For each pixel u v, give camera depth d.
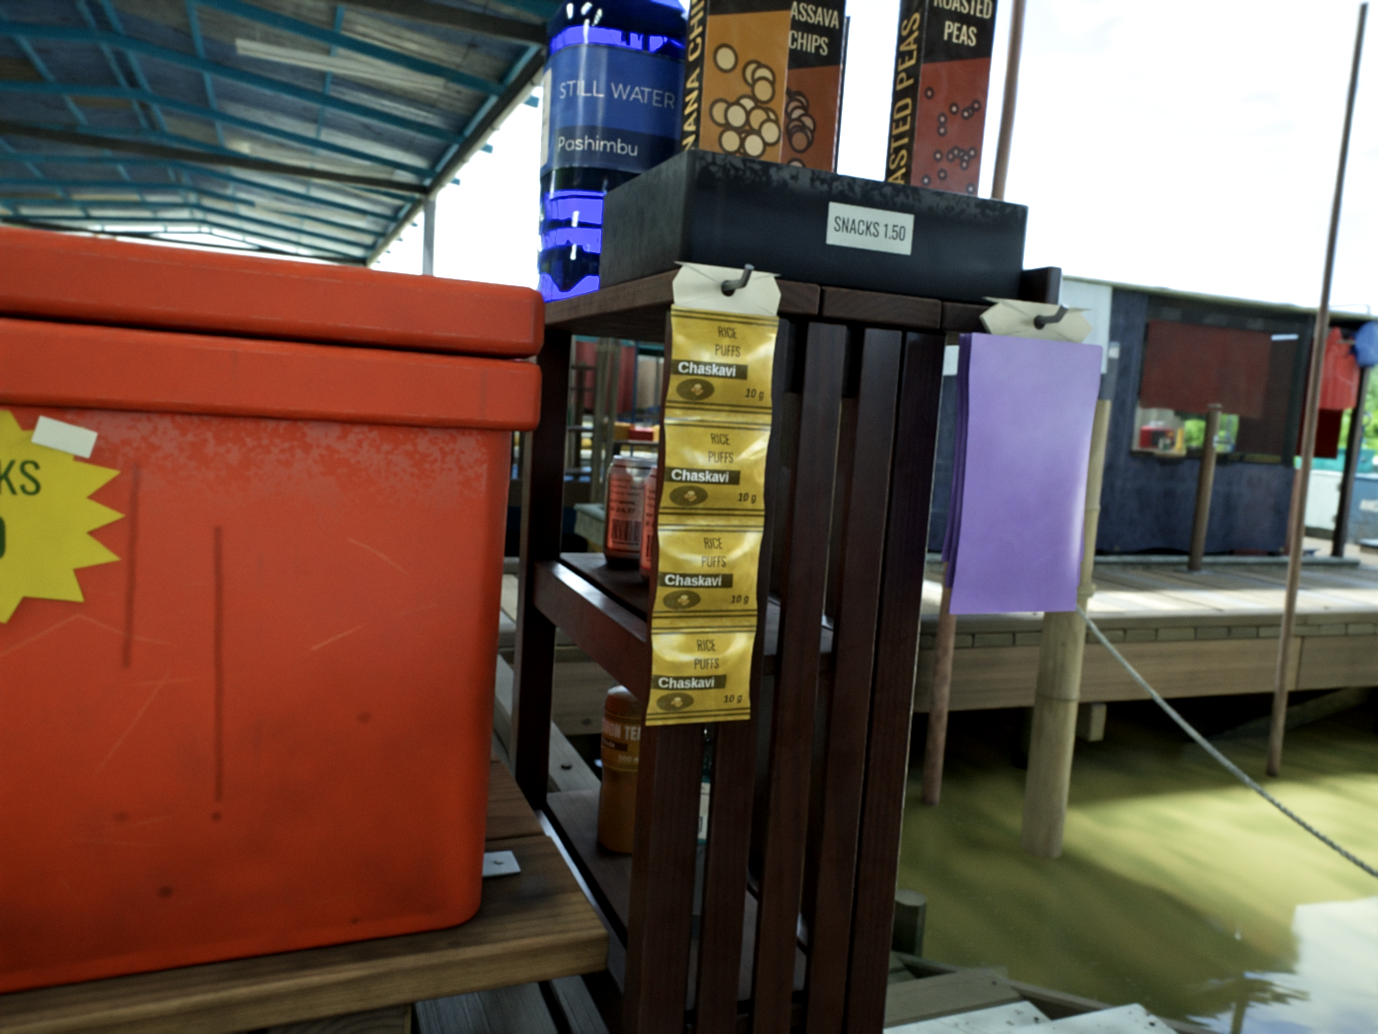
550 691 1.123
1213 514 5.022
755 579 0.684
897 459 0.761
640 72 0.957
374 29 6.447
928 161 0.787
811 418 0.721
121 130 10.166
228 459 0.652
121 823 0.659
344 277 0.652
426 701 0.722
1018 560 0.741
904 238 0.743
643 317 0.814
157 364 0.619
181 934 0.683
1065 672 2.682
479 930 0.758
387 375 0.669
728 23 0.713
